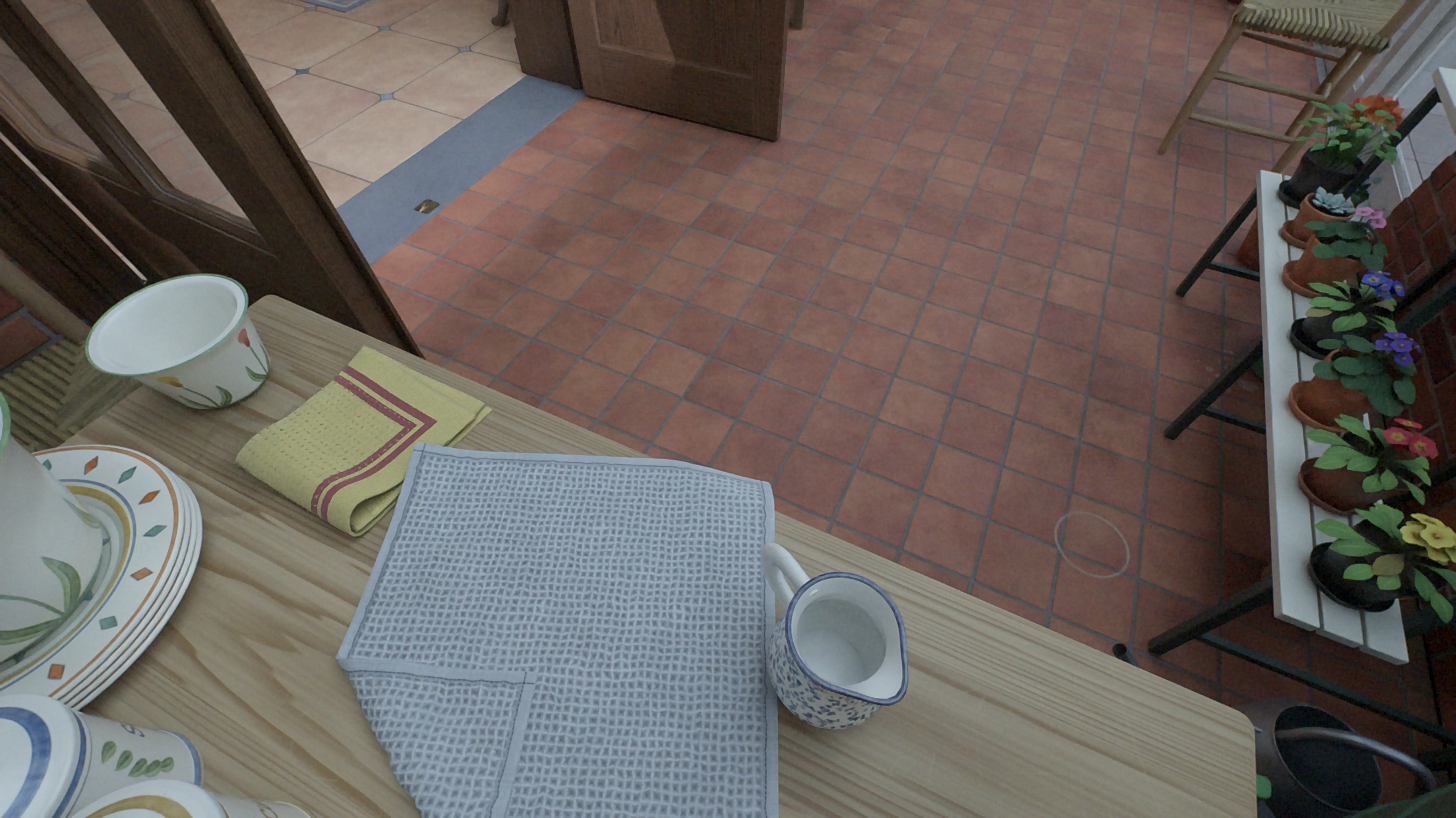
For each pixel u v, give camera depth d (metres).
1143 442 1.450
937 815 0.384
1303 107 2.150
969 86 2.466
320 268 0.817
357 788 0.391
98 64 2.532
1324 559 0.878
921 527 1.317
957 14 2.872
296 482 0.498
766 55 1.991
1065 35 2.744
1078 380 1.562
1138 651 1.169
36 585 0.395
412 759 0.388
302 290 0.911
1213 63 1.931
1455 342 1.376
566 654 0.437
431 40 2.688
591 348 1.619
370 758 0.401
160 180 0.938
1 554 0.369
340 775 0.395
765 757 0.399
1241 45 2.689
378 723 0.402
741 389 1.540
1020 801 0.388
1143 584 1.245
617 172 2.100
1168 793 0.392
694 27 2.033
